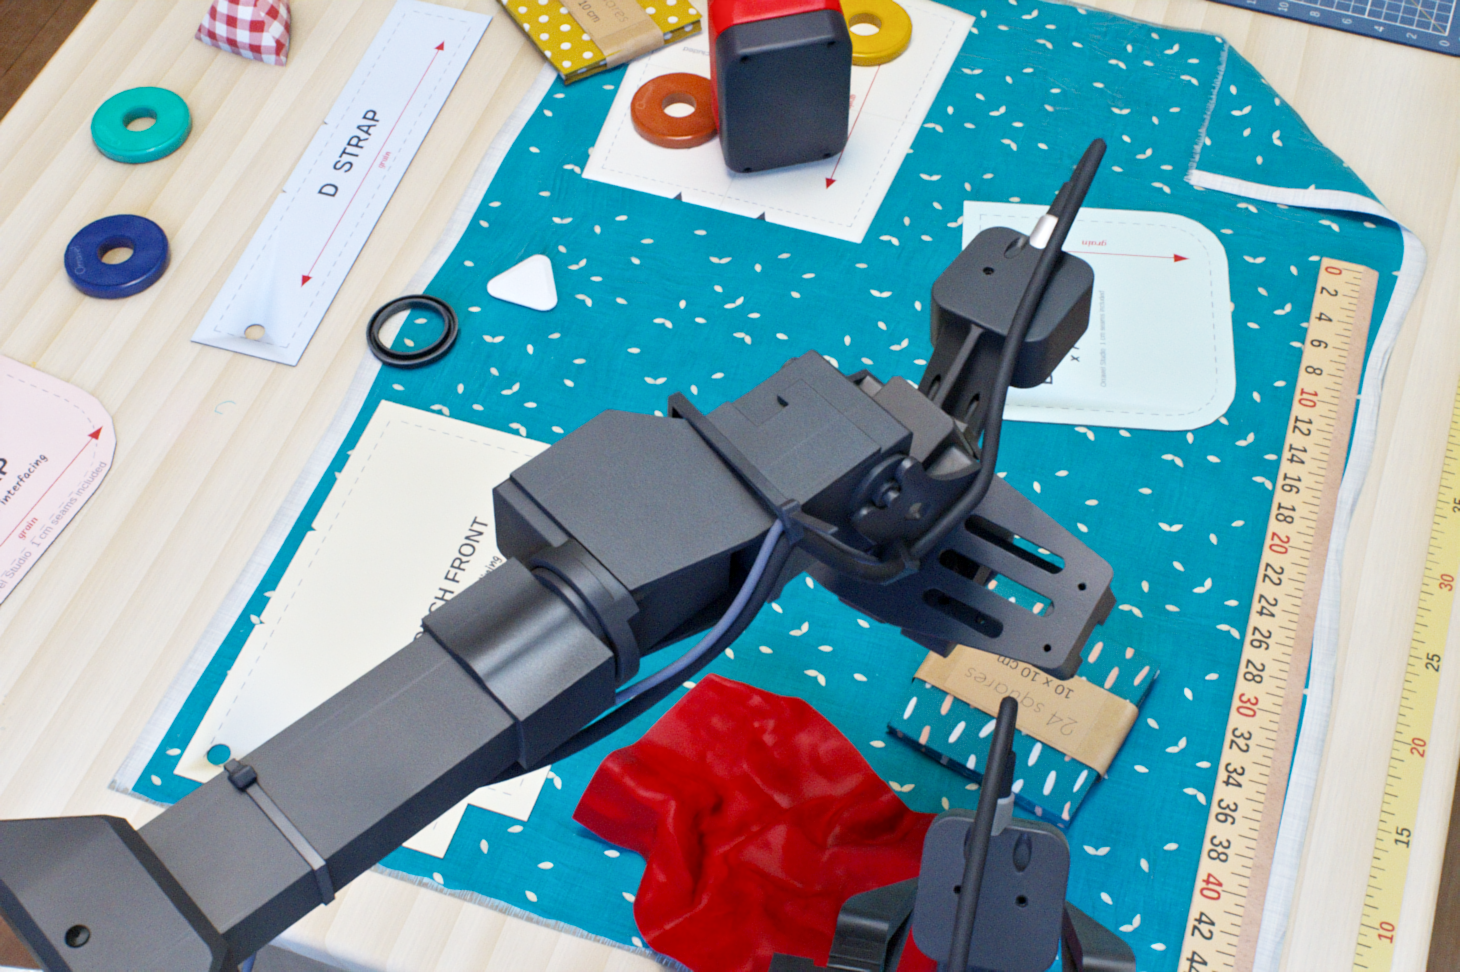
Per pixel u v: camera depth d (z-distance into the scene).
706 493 0.593
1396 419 1.083
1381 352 1.109
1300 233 1.162
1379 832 0.940
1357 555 1.031
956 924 0.596
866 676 0.993
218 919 0.517
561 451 0.600
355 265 1.159
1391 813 0.945
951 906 0.649
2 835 0.526
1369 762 0.962
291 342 1.123
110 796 0.961
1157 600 1.017
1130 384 1.096
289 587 1.027
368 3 1.292
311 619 1.015
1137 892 0.924
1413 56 1.249
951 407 0.706
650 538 0.583
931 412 0.660
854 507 0.614
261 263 1.159
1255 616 1.004
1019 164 1.198
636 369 1.110
